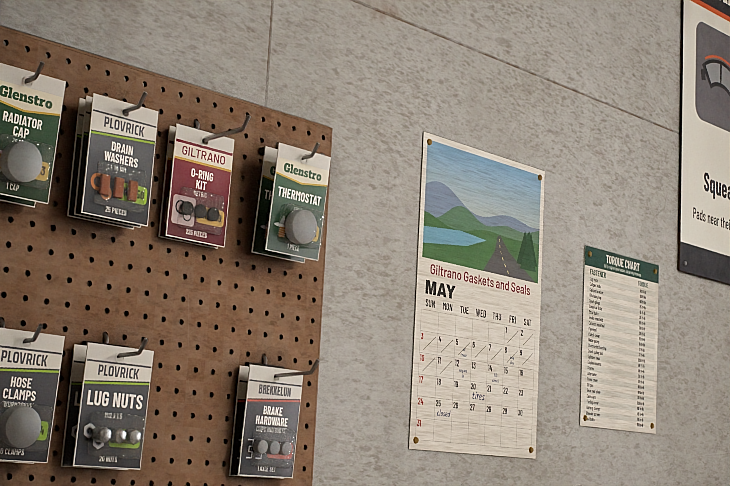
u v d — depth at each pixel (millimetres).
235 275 1625
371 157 1849
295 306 1691
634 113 2330
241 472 1587
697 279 2440
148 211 1493
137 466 1475
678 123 2433
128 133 1479
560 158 2164
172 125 1573
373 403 1816
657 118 2383
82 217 1460
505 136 2066
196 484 1559
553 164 2149
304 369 1694
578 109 2210
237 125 1644
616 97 2294
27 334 1357
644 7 2379
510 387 2027
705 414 2426
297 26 1766
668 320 2360
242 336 1625
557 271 2136
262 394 1611
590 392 2173
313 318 1712
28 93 1380
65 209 1459
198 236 1569
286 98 1743
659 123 2386
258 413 1607
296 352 1687
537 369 2077
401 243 1880
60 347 1385
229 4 1685
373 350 1824
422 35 1944
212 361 1590
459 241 1966
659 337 2335
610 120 2275
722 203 2513
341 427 1770
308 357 1701
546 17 2166
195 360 1572
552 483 2087
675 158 2416
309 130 1731
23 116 1377
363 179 1834
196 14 1645
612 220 2258
